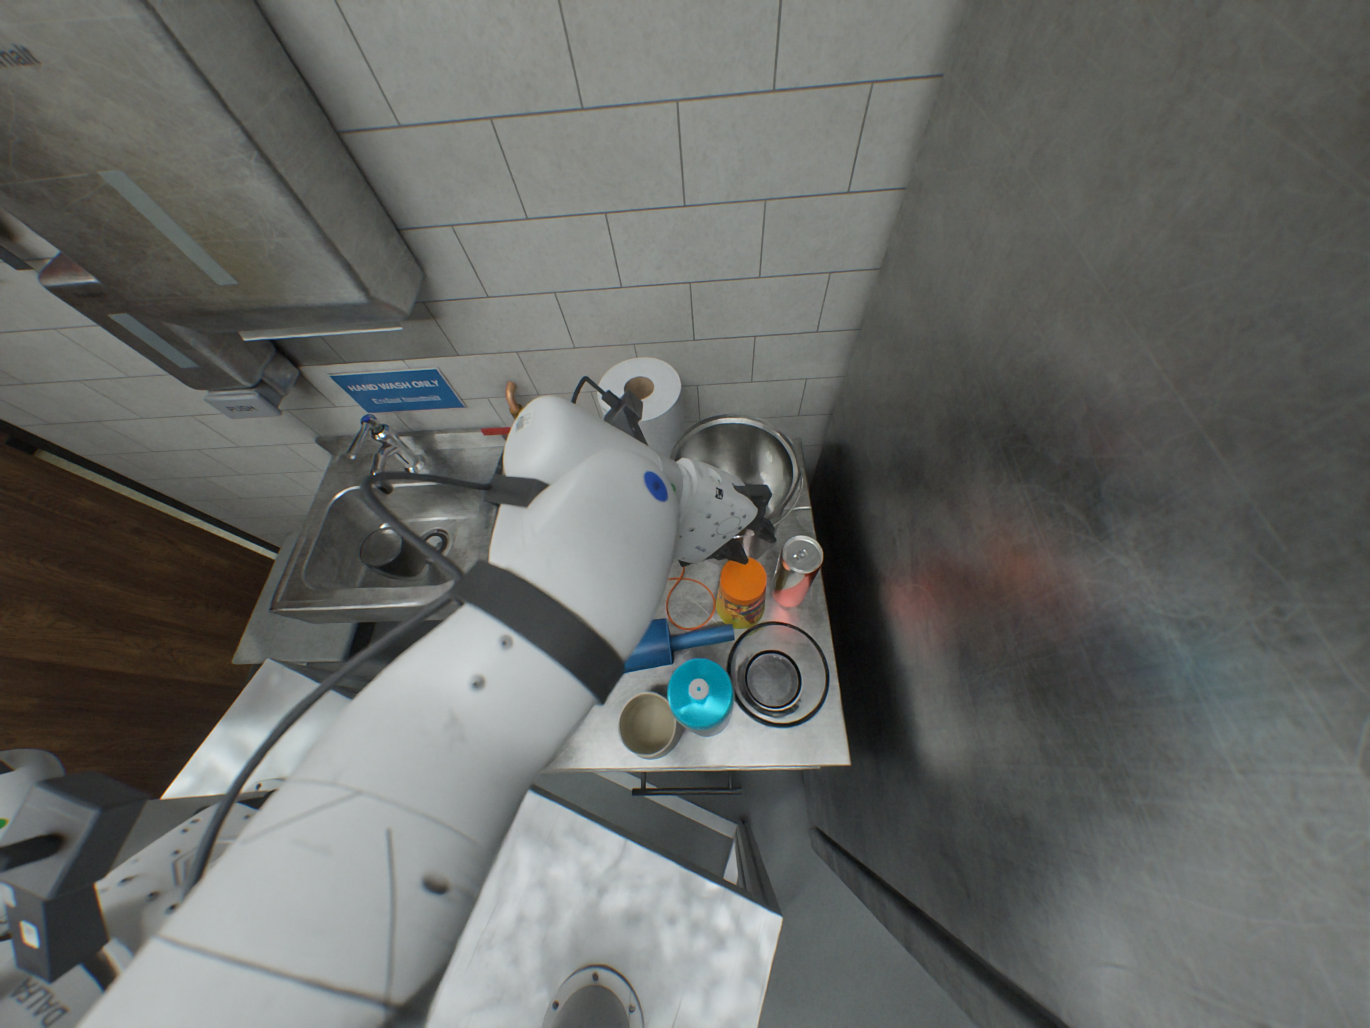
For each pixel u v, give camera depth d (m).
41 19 0.316
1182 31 0.209
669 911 0.590
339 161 0.474
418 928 0.137
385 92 0.452
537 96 0.457
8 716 0.895
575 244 0.590
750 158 0.507
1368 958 0.160
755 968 0.559
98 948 0.250
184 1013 0.107
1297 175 0.171
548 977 0.568
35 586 0.940
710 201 0.546
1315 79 0.165
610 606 0.202
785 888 1.278
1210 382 0.203
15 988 0.227
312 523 0.894
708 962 0.564
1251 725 0.193
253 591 1.384
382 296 0.530
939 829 0.479
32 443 0.935
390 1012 0.126
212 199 0.419
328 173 0.460
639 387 0.679
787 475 0.672
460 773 0.163
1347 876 0.165
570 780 1.436
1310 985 0.177
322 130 0.455
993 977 0.410
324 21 0.408
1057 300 0.289
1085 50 0.261
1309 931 0.176
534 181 0.524
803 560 0.596
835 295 0.661
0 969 0.236
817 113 0.472
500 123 0.476
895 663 0.580
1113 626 0.258
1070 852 0.298
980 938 0.409
